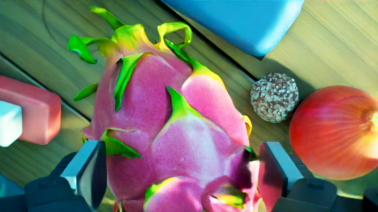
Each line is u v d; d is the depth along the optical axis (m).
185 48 0.318
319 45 0.295
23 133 0.362
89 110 0.366
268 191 0.140
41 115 0.348
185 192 0.142
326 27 0.288
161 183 0.138
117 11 0.316
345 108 0.251
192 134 0.149
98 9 0.187
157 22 0.313
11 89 0.348
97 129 0.168
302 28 0.292
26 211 0.105
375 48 0.288
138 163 0.149
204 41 0.313
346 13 0.281
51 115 0.352
